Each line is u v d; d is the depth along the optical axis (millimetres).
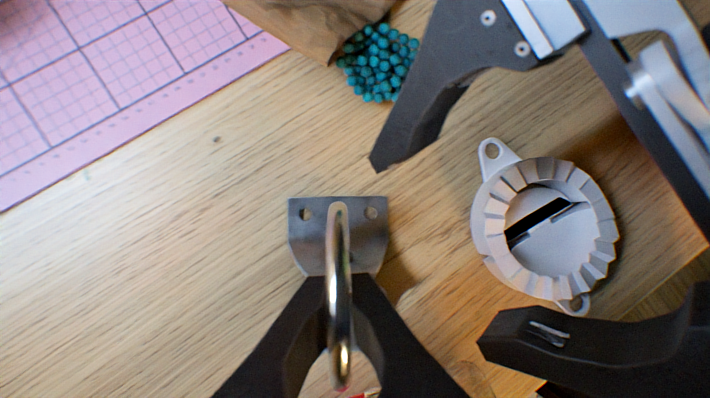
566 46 105
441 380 120
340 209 184
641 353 116
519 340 139
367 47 258
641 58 81
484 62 113
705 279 1097
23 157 241
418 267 265
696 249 287
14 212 241
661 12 88
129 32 252
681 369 105
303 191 260
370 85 257
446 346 264
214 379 247
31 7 247
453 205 270
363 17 256
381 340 137
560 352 131
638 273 282
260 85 262
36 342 238
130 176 249
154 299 246
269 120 261
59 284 241
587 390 127
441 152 272
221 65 257
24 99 243
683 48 84
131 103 249
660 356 109
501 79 280
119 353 242
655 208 286
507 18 104
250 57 259
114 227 246
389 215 265
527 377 268
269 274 254
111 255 245
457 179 272
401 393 117
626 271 281
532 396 531
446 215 269
